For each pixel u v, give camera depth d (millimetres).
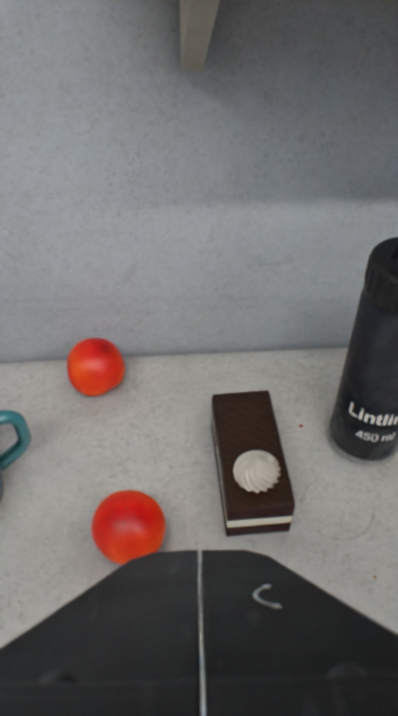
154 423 556
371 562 454
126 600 107
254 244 542
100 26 403
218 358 619
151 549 435
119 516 428
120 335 610
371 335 426
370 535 471
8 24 396
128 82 433
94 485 507
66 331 601
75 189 492
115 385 572
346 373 476
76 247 532
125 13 398
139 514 431
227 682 64
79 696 62
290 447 536
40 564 453
